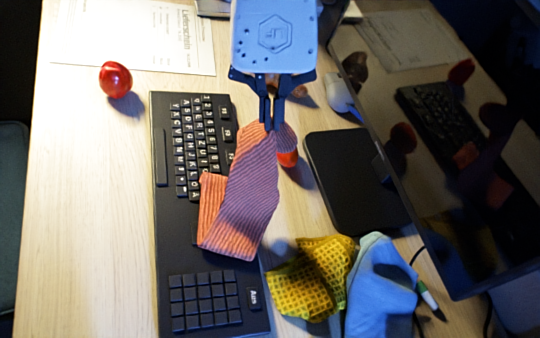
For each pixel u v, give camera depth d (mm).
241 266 577
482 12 458
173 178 623
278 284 583
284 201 675
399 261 644
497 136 458
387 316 604
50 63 696
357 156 754
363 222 677
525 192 435
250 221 606
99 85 671
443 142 534
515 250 454
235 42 442
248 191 575
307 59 452
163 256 555
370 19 647
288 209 668
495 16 444
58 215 562
